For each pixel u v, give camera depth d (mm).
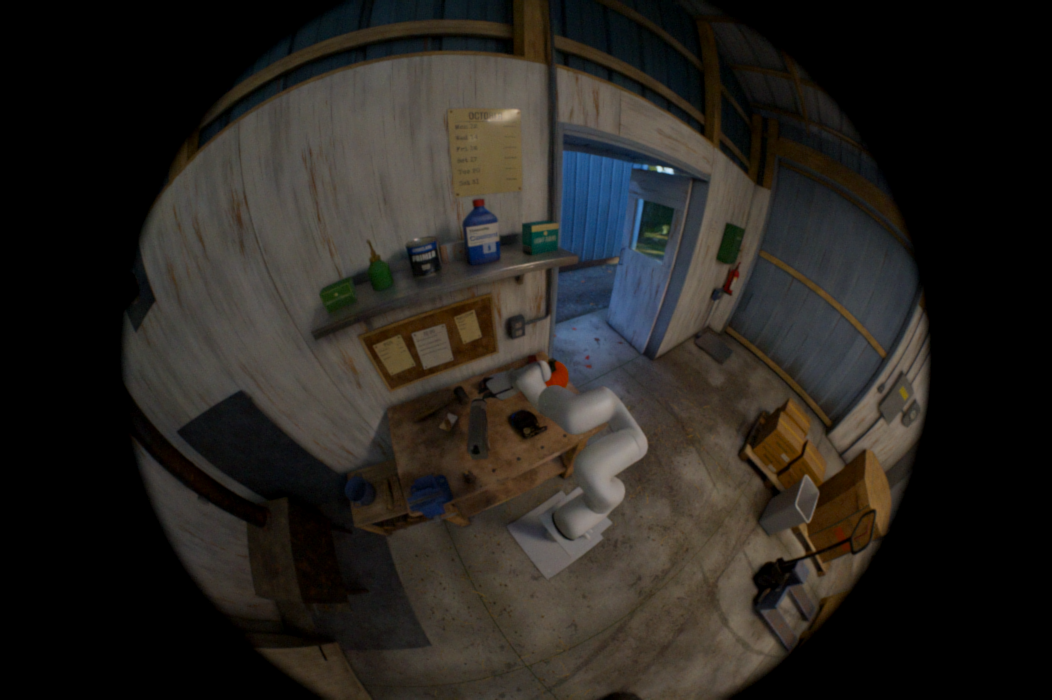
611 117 695
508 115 576
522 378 704
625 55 487
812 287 1452
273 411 765
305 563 564
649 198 1820
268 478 857
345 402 1004
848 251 734
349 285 577
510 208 852
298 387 804
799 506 812
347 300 599
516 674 505
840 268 945
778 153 963
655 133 814
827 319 1342
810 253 1326
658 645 548
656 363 2609
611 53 478
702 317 2801
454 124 533
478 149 635
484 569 1162
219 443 520
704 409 2068
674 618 699
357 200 558
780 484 1151
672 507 1401
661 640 577
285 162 311
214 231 237
